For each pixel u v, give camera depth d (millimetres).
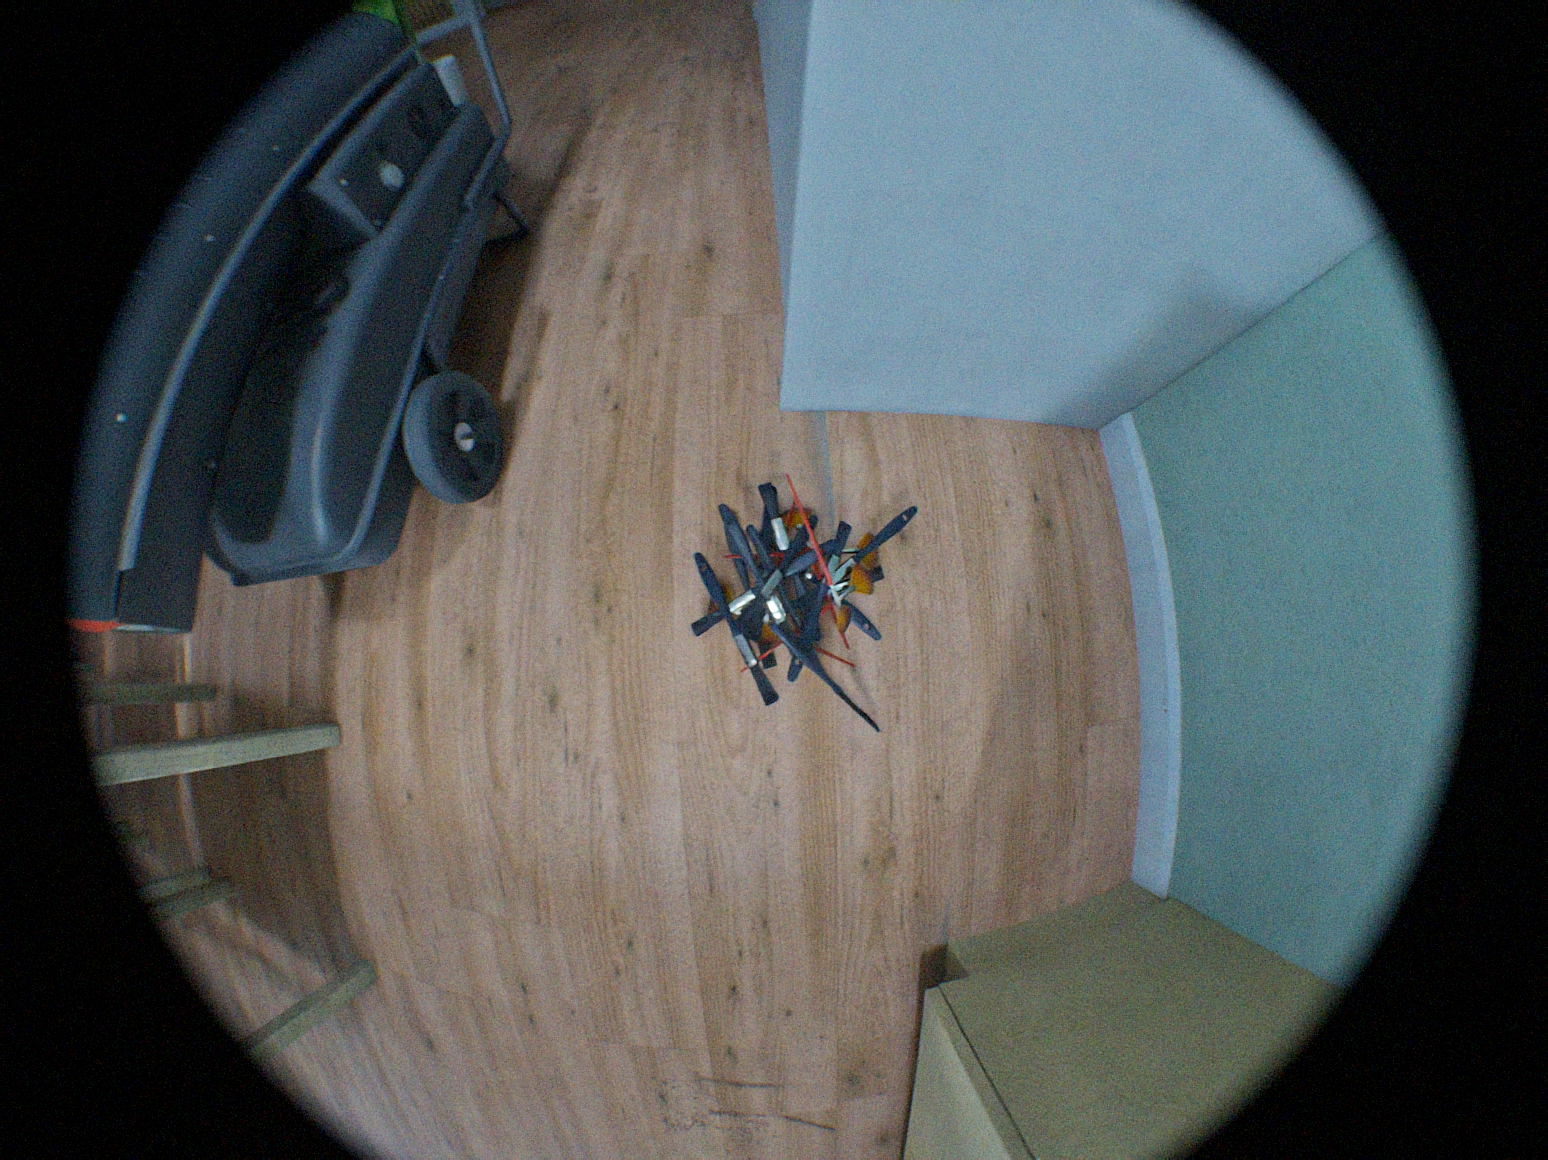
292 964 350
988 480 533
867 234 264
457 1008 378
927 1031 316
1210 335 297
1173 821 393
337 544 311
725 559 506
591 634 488
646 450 528
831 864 448
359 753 445
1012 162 185
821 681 486
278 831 405
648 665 484
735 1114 365
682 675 483
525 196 629
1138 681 491
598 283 578
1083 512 531
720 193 623
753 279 582
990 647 496
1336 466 201
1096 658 496
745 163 645
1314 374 205
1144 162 153
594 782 458
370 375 309
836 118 172
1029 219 229
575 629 488
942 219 243
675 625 492
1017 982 320
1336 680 205
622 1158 330
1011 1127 153
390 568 493
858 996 413
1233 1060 114
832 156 199
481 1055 362
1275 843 238
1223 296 240
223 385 188
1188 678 409
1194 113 105
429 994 379
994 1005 295
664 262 587
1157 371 384
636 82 735
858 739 475
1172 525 438
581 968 410
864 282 316
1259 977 173
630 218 609
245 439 256
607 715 472
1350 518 192
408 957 389
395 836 427
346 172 216
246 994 305
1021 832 456
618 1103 361
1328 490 213
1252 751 297
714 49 788
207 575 475
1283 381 243
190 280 122
